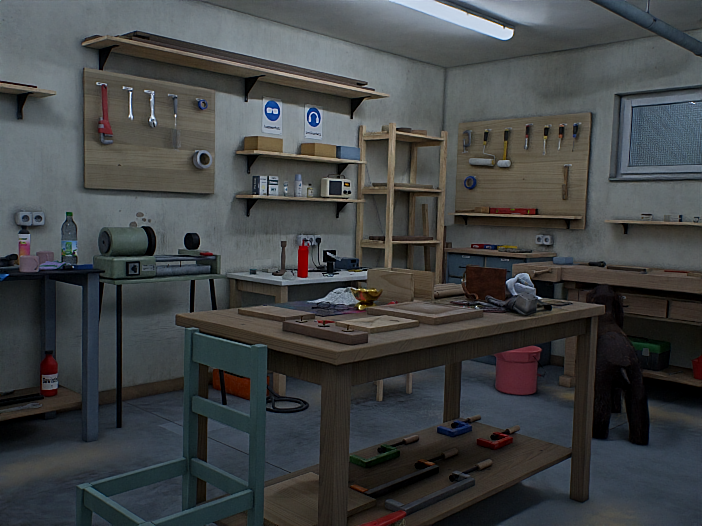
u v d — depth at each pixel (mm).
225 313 2468
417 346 2117
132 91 4241
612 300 4443
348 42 5542
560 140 5634
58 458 3384
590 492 3159
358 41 5513
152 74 4369
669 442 3900
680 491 3214
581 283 5038
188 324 2371
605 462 3547
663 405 4662
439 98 6412
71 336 4128
